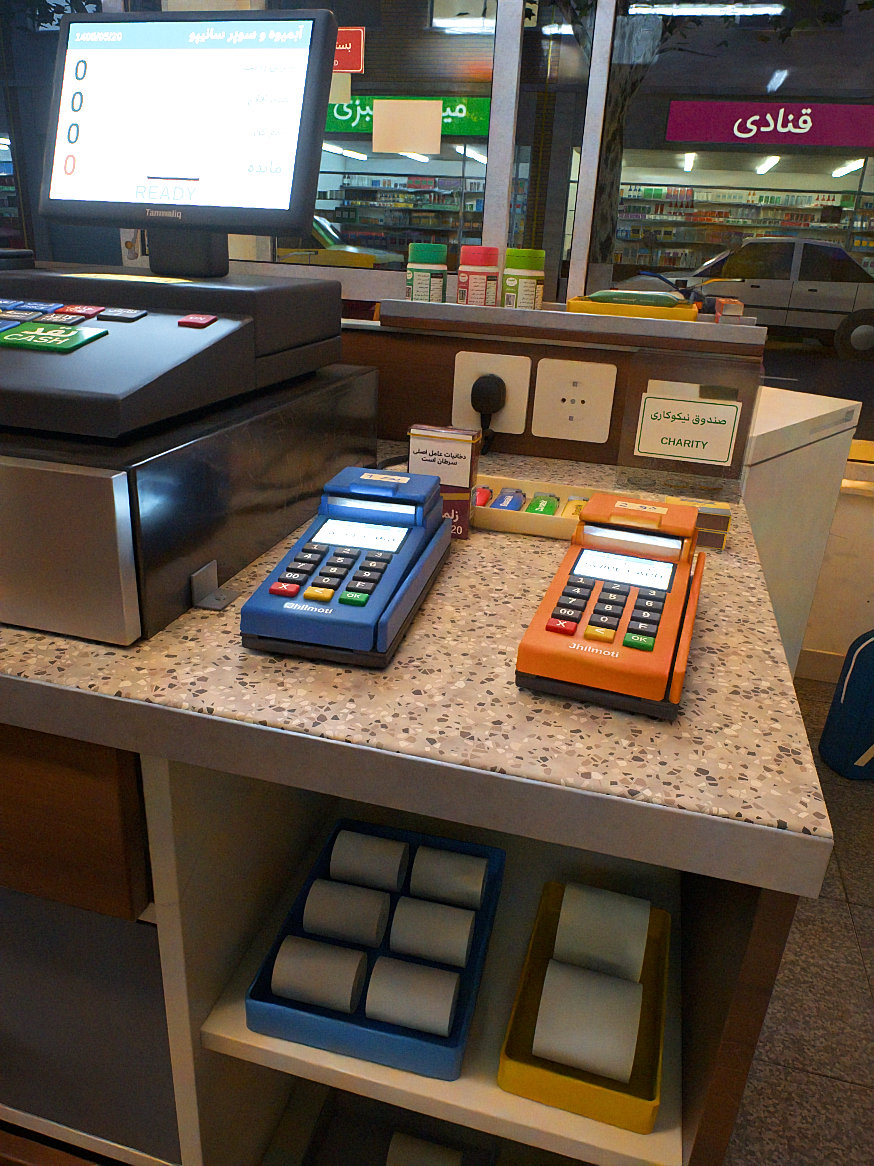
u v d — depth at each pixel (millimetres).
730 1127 462
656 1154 505
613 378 889
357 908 624
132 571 468
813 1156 1127
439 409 961
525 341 904
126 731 441
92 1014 586
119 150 699
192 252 706
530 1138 522
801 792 384
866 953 1463
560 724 429
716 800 376
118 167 700
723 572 642
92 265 812
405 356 949
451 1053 531
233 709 426
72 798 480
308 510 702
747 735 428
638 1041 574
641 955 588
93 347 551
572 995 536
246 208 674
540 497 751
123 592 463
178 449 493
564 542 687
